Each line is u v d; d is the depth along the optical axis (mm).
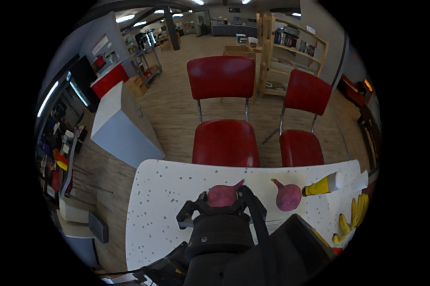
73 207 422
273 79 1775
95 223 685
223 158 594
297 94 485
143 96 1983
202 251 65
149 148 952
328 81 1062
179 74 2229
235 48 1106
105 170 1180
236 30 4643
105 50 1262
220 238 69
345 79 1178
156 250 185
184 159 1150
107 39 1008
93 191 991
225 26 4512
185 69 2344
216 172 303
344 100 1351
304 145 549
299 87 450
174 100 1700
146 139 861
